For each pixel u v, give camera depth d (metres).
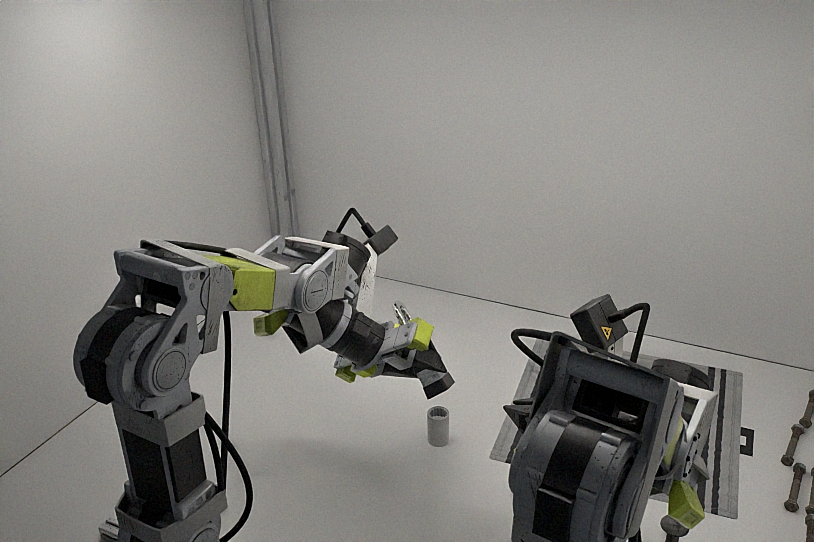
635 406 0.596
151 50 1.107
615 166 1.158
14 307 0.976
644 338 1.253
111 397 0.598
